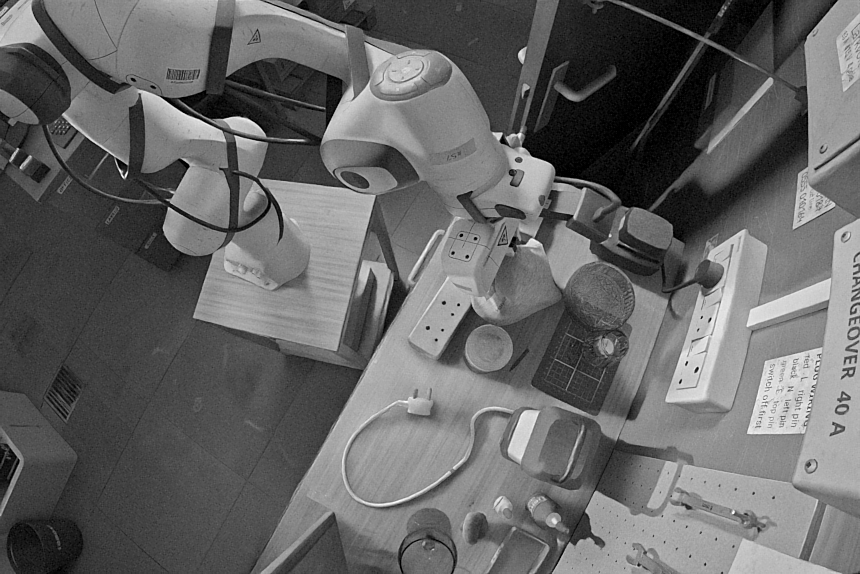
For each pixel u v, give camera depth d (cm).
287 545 58.3
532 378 66.3
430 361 67.8
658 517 38.0
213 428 144.6
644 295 70.1
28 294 165.7
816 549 18.2
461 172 37.8
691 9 83.6
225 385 150.1
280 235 79.6
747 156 58.9
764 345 37.2
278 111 182.3
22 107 29.7
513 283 61.1
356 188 42.2
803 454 16.0
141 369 152.5
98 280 166.6
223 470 139.4
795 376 30.4
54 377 151.7
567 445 43.4
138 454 141.0
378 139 35.9
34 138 99.4
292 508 60.4
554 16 50.4
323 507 60.4
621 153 173.7
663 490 40.1
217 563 127.3
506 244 51.2
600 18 58.9
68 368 153.1
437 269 72.9
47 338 157.8
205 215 57.0
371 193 42.0
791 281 36.7
